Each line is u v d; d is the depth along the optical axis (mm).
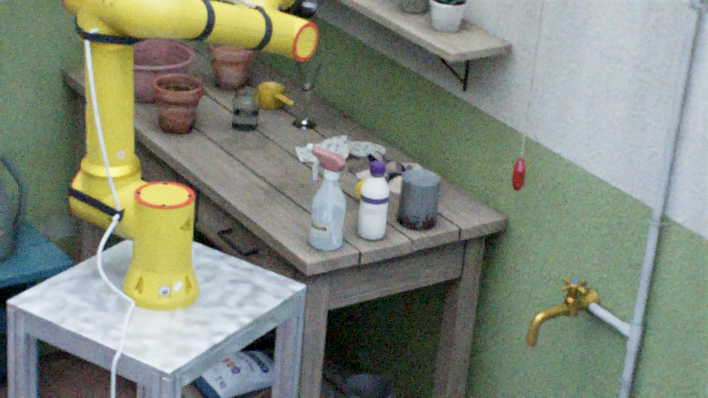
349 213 3525
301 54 3164
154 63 4150
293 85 4209
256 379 4006
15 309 3033
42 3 4081
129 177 3059
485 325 3738
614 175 3275
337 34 4051
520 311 3617
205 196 3678
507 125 3539
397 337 4063
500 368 3719
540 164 3467
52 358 4511
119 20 2852
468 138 3667
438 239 3479
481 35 3487
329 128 3960
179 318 3033
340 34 4040
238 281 3188
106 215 3060
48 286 3103
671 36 3070
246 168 3697
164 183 3072
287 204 3539
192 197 3027
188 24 2867
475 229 3529
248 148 3805
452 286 3655
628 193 3249
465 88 3617
